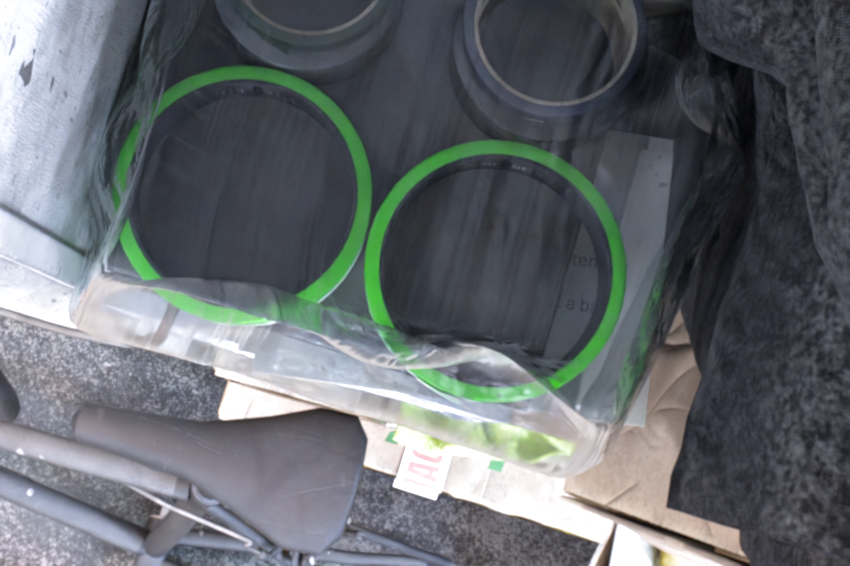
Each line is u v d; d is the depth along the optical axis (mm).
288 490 1541
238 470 1558
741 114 925
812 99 648
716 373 702
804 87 655
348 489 1526
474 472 1791
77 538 2246
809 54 657
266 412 1806
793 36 665
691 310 961
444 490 1791
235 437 1573
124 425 1586
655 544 1015
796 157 718
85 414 1597
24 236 736
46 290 892
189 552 2242
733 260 883
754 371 671
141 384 2286
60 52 737
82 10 757
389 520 2250
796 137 655
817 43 587
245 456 1563
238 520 1782
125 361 2292
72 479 2261
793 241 685
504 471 1791
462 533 2247
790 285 670
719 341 712
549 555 2241
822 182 637
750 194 889
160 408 2279
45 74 720
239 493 1553
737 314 704
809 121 647
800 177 711
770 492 639
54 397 2282
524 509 1786
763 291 693
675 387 978
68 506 2114
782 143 729
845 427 633
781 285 677
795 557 657
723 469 674
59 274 834
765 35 676
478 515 2251
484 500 1788
